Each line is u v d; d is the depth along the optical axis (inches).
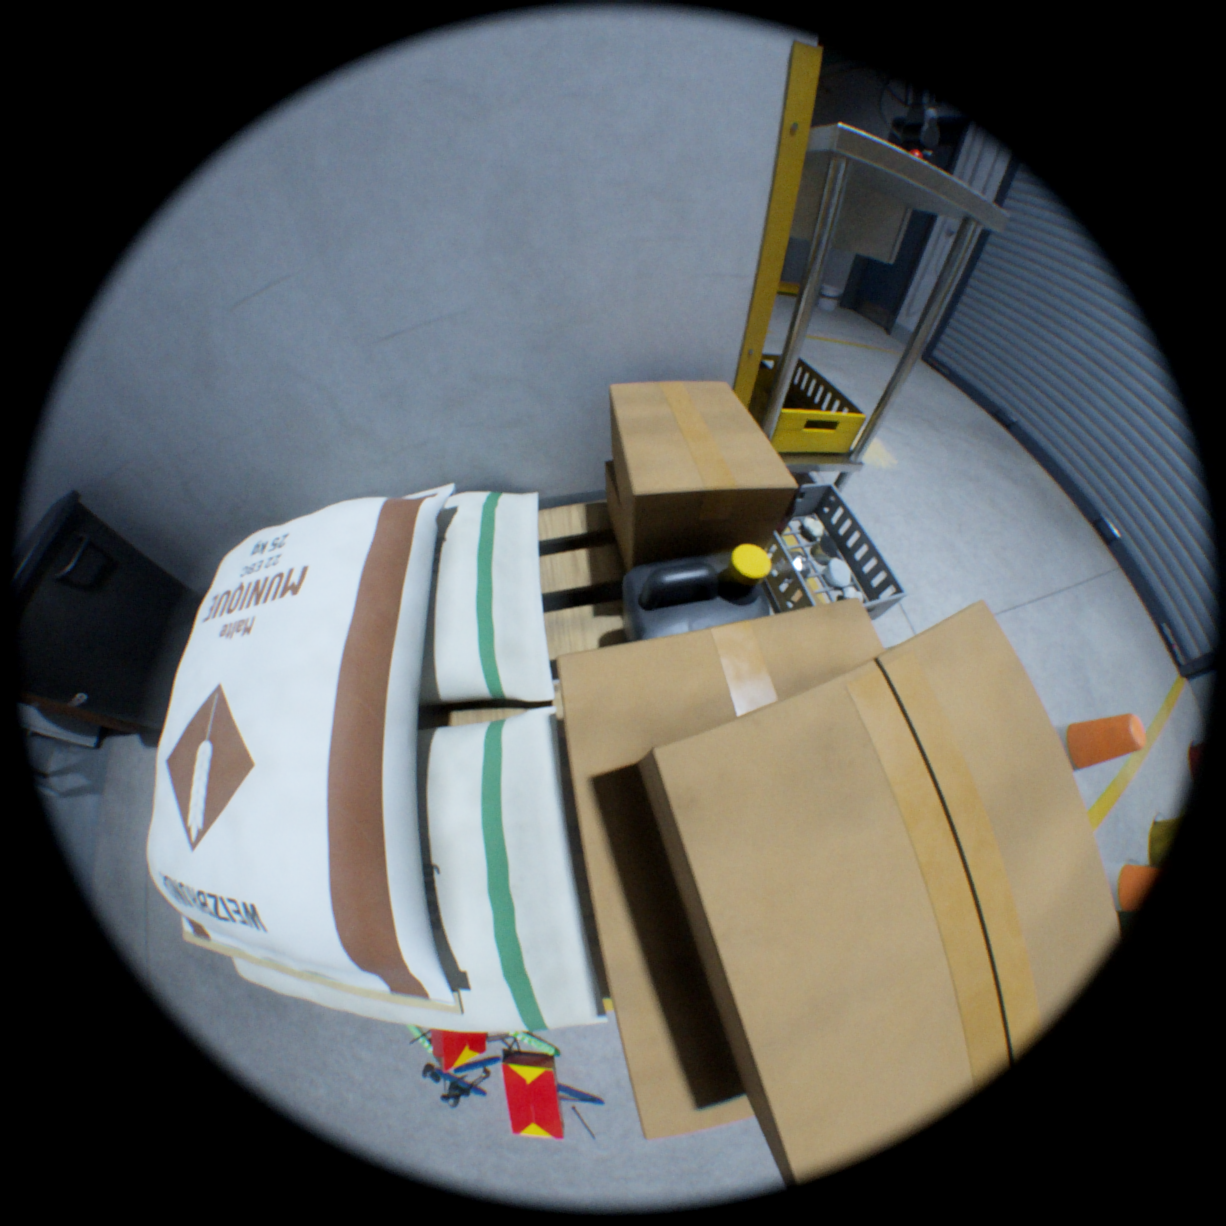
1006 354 49.34
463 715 22.31
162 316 7.56
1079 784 18.08
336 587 12.54
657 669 11.54
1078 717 21.84
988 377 57.53
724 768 4.29
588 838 8.94
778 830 3.81
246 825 7.10
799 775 4.16
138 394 9.98
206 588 29.56
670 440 16.74
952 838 3.33
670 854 6.58
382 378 17.96
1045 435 46.74
